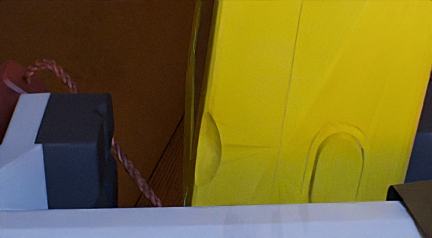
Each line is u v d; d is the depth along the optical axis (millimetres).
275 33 139
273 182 143
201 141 148
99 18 873
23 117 164
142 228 119
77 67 855
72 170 159
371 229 117
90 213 124
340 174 141
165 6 950
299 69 138
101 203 165
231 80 143
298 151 141
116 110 903
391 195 128
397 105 139
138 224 120
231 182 145
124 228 119
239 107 143
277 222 119
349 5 134
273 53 139
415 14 133
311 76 138
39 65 182
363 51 135
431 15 133
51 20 823
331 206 123
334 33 135
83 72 862
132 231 119
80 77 859
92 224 121
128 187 927
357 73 137
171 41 963
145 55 932
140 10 920
